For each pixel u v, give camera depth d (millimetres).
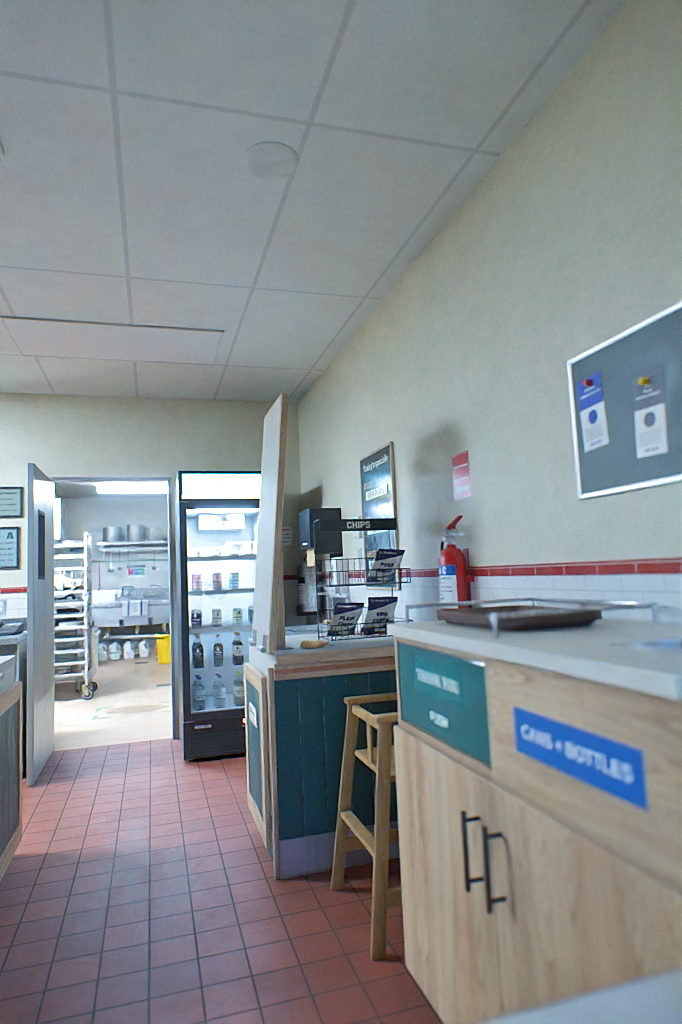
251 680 2907
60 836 3085
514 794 1288
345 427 4123
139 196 2427
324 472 4636
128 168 2259
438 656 1646
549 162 2001
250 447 5277
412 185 2434
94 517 10799
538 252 2065
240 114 2020
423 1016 1732
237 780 3815
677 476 1520
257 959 2023
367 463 3674
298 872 2567
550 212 2000
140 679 7921
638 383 1614
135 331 3703
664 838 919
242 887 2497
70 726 5469
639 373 1635
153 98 1937
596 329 1804
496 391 2327
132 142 2127
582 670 1057
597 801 1057
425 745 1681
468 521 2547
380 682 2752
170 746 4664
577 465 1875
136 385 4761
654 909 917
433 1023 1704
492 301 2344
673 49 1527
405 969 1939
